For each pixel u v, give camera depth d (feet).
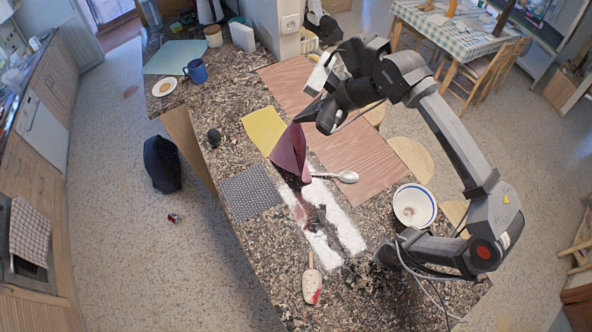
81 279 4.234
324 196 2.437
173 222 5.098
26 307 2.150
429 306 1.847
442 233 2.215
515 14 7.609
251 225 2.272
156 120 6.900
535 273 4.377
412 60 0.979
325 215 2.335
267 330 4.142
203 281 4.606
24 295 2.242
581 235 4.068
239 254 4.960
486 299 4.240
